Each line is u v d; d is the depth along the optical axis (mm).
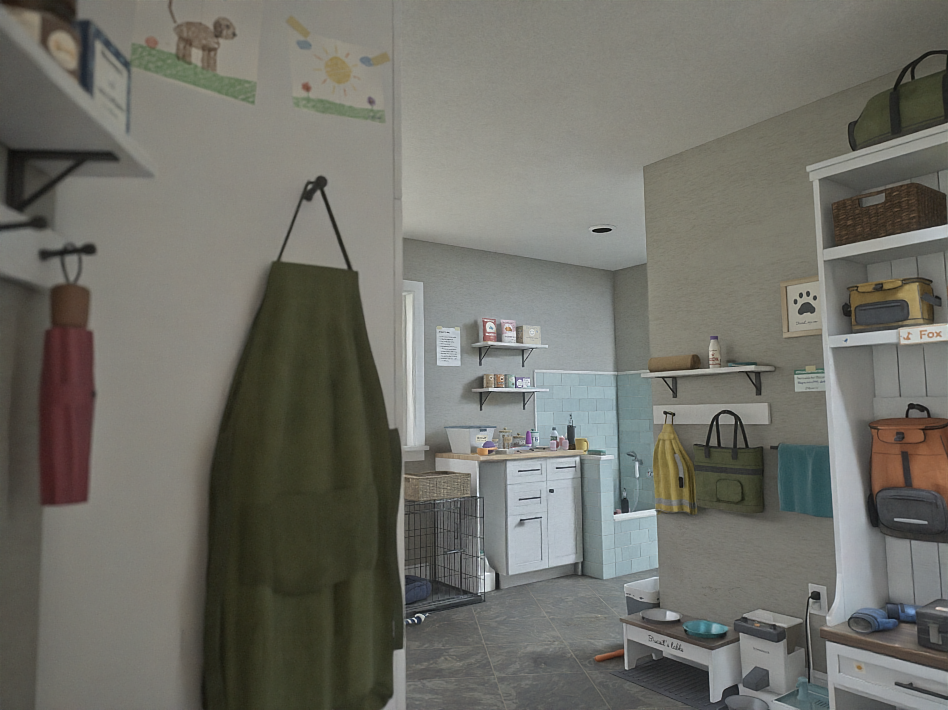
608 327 6047
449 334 5036
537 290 5587
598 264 5871
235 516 1085
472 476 4507
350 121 1305
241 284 1157
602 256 5569
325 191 1263
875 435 2387
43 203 831
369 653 1191
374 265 1311
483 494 4777
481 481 4802
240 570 1080
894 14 2195
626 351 5979
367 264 1302
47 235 796
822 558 2707
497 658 3287
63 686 964
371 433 1245
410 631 3715
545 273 5654
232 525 1081
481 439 4698
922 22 2243
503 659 3272
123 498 1027
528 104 2797
